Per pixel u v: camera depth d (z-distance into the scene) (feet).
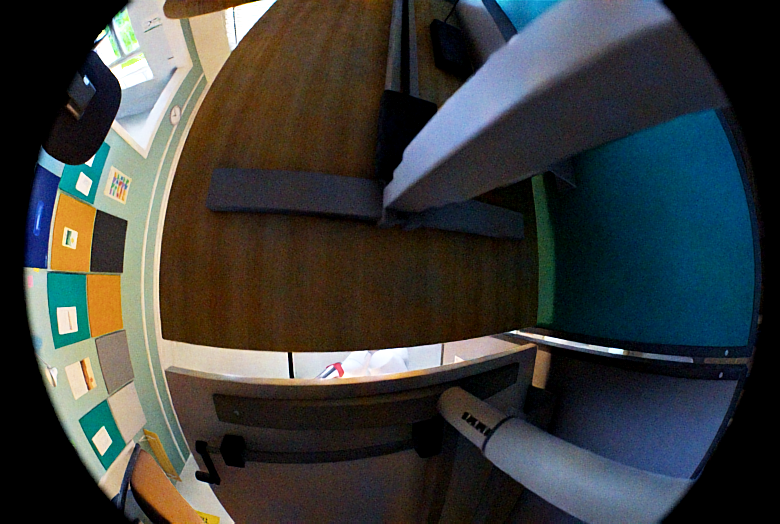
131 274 4.650
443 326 1.325
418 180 0.692
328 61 1.143
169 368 0.726
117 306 3.608
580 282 1.375
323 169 1.120
